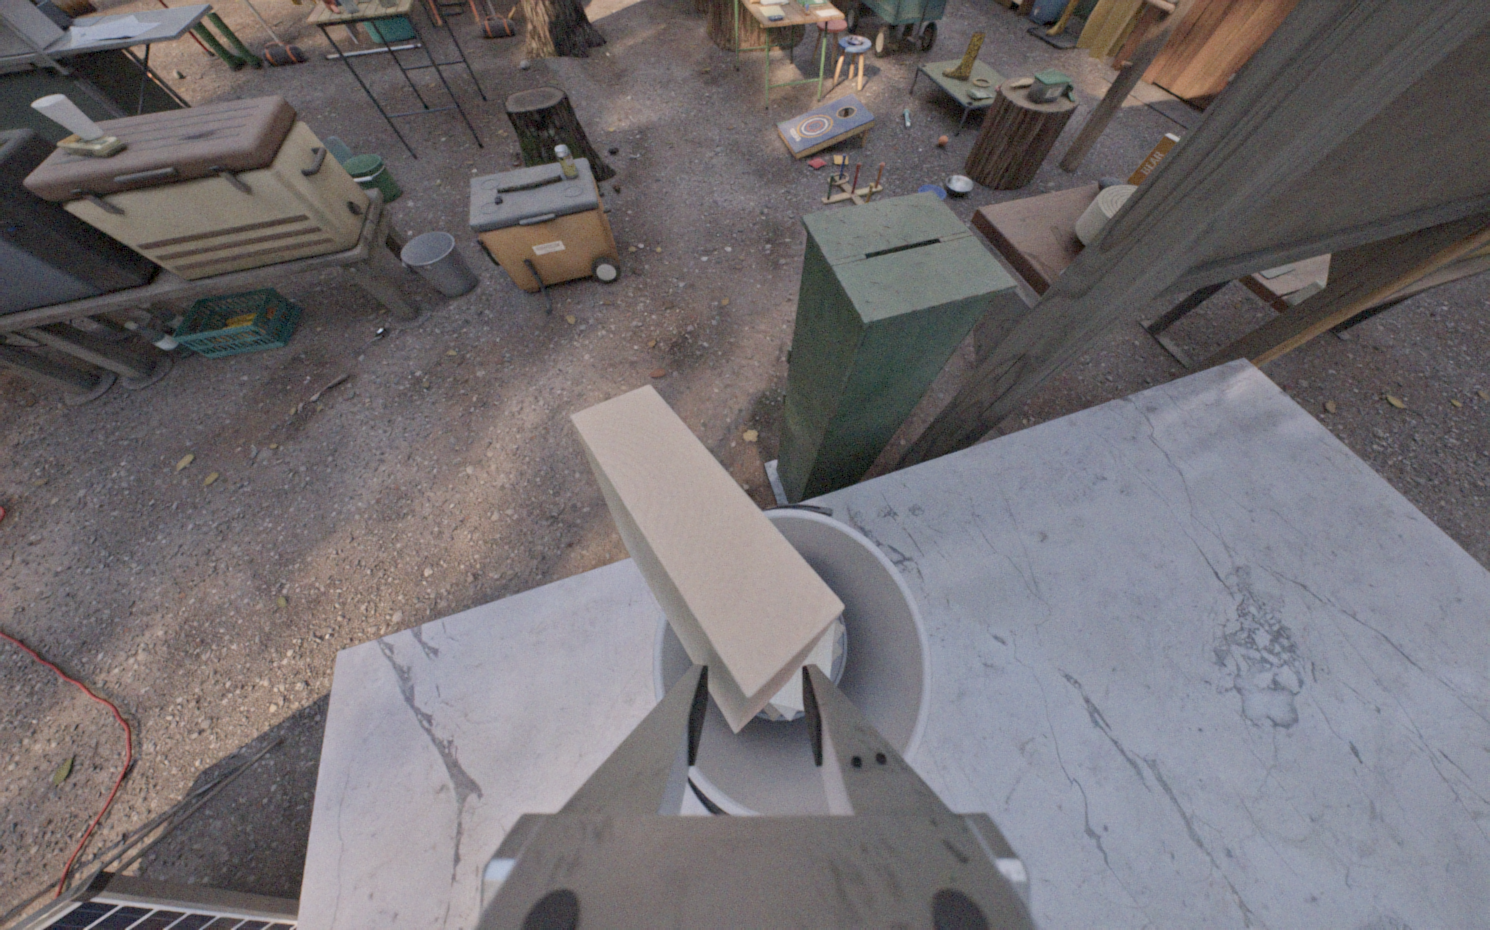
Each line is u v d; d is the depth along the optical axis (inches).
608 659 22.30
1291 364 71.94
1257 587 24.31
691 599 4.31
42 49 64.16
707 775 12.75
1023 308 30.69
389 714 20.94
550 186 69.19
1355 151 18.91
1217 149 16.64
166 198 49.97
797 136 105.29
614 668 22.09
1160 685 21.80
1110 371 70.93
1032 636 22.98
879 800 3.08
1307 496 27.22
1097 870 18.20
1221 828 18.90
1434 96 17.04
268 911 32.18
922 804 3.03
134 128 50.69
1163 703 21.39
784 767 15.50
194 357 71.64
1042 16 151.64
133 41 66.77
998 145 91.41
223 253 57.19
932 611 23.62
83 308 56.50
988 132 92.33
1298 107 14.32
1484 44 15.13
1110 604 23.83
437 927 17.15
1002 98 86.83
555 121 84.45
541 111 82.38
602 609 23.57
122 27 69.54
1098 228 29.04
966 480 27.72
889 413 31.78
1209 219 17.60
